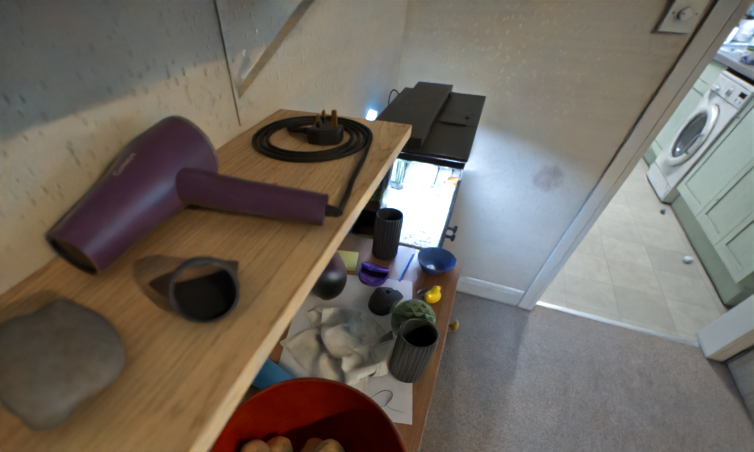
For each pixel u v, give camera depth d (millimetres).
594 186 1288
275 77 548
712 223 2052
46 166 282
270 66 527
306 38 598
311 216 312
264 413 438
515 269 1714
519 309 1861
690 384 1523
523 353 1662
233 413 395
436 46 1161
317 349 721
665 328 1752
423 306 674
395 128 514
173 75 369
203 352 233
